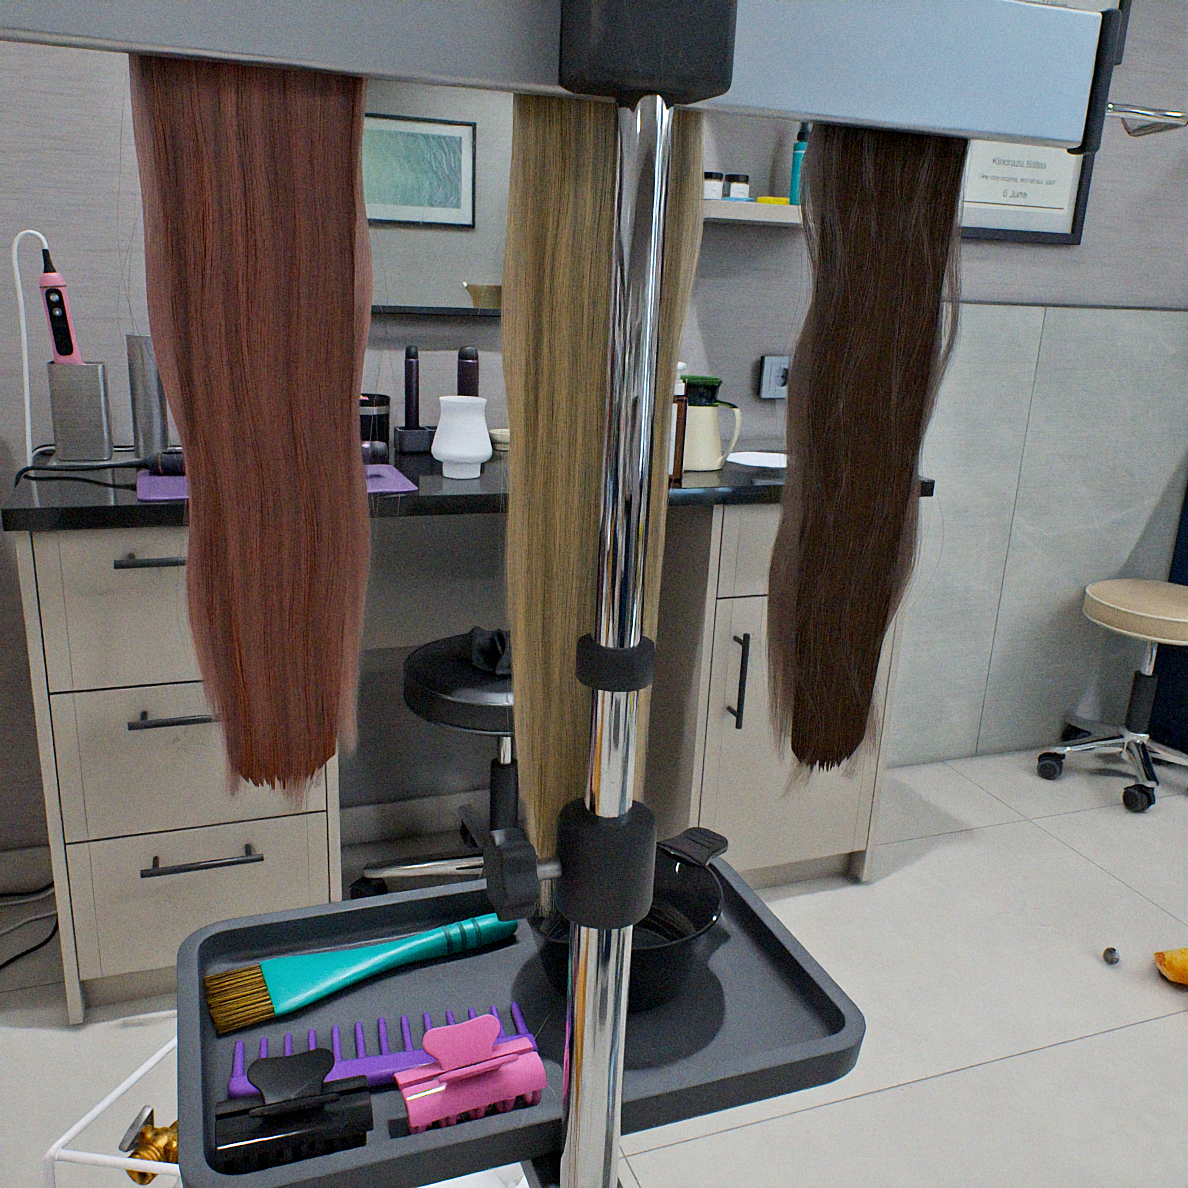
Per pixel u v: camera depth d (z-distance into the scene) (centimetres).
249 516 42.3
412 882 202.9
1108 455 255.3
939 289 50.3
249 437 41.4
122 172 169.8
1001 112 47.1
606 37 36.9
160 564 141.9
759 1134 147.2
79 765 149.9
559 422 45.6
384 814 215.7
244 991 65.6
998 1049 165.6
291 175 39.3
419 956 69.6
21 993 168.2
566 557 47.4
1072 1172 143.2
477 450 164.7
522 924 74.6
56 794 149.9
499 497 158.1
